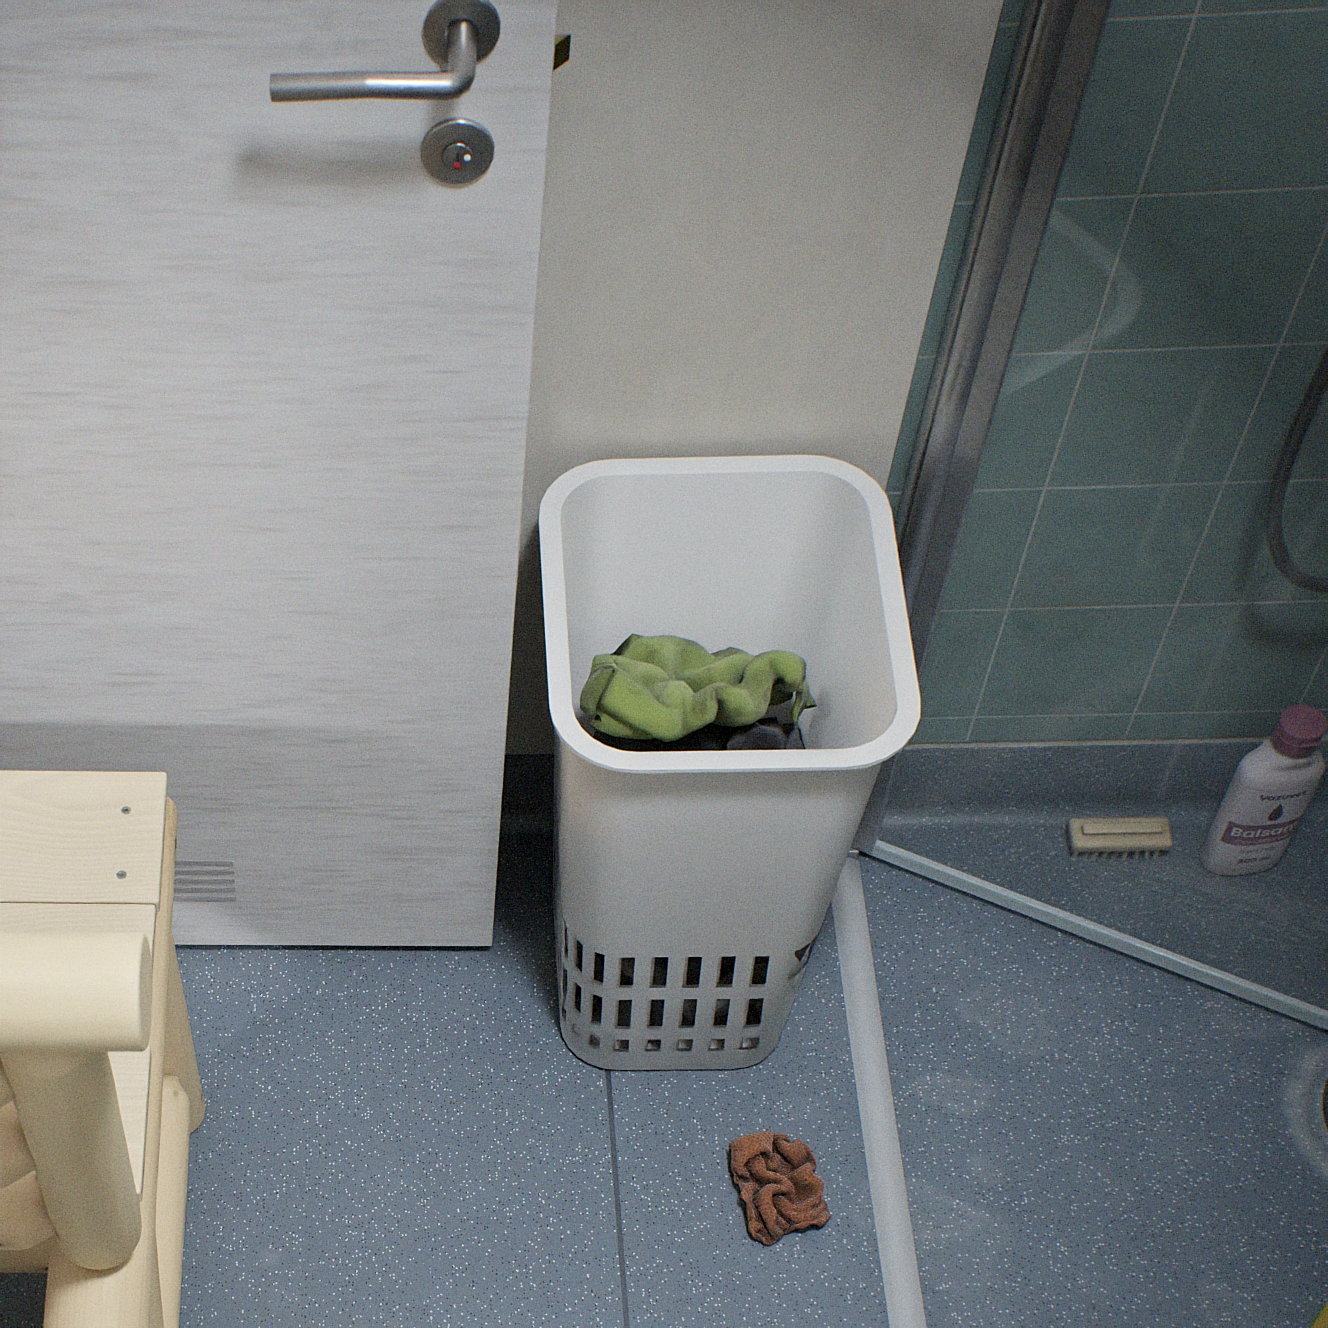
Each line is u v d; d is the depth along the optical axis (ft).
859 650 7.129
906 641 6.810
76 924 6.547
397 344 6.192
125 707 7.296
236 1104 7.982
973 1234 7.702
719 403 7.087
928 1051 8.055
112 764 7.506
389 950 8.294
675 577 7.467
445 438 6.436
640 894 7.171
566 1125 7.925
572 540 7.281
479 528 6.690
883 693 6.845
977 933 8.298
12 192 5.858
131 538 6.741
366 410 6.364
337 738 7.391
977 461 6.988
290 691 7.226
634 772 6.602
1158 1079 7.989
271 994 8.206
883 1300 7.585
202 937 8.216
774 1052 8.061
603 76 6.247
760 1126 7.914
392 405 6.349
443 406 6.350
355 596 6.905
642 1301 7.591
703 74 6.246
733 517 7.287
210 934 8.202
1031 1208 7.748
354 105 5.655
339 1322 7.566
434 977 8.234
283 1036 8.118
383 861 7.869
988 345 6.692
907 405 7.089
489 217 5.889
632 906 7.223
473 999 8.185
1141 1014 8.120
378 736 7.381
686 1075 8.018
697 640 7.669
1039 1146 7.864
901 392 7.063
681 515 7.279
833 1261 7.657
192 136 5.727
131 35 5.527
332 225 5.913
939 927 8.313
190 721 7.341
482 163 5.752
